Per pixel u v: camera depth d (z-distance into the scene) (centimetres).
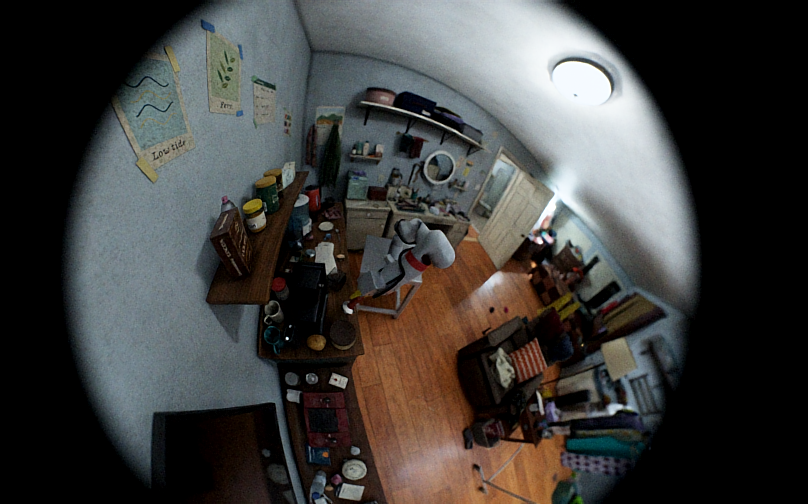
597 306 189.8
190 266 19.5
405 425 100.3
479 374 109.3
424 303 194.4
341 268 93.4
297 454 38.0
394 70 73.2
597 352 82.6
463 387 130.3
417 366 142.7
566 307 188.5
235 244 25.3
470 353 130.3
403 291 199.7
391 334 161.3
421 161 166.4
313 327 63.3
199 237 22.3
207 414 8.5
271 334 56.7
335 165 146.1
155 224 8.5
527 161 165.5
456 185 198.1
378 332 160.1
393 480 58.6
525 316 211.6
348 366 80.4
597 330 109.4
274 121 48.5
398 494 47.5
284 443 37.4
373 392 119.3
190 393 10.8
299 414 54.7
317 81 70.9
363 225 183.1
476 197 228.0
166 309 11.3
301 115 90.3
